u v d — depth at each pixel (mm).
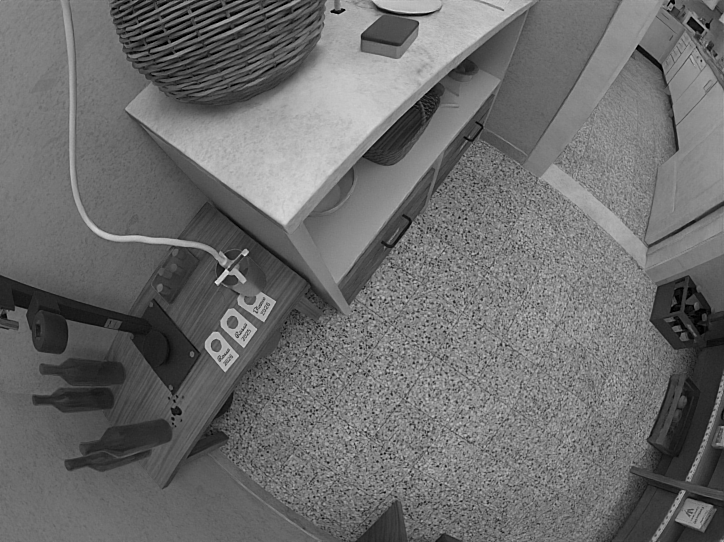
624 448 905
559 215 1217
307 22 257
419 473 964
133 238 374
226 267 565
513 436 982
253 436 1015
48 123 242
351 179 749
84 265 484
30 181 261
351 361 1086
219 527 600
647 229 1176
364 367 1079
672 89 1406
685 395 913
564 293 1122
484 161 1296
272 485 959
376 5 418
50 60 168
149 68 215
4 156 179
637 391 976
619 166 1301
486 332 1096
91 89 287
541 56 743
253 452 997
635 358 1020
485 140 1320
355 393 1055
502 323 1102
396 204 778
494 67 887
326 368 1082
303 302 856
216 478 824
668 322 986
